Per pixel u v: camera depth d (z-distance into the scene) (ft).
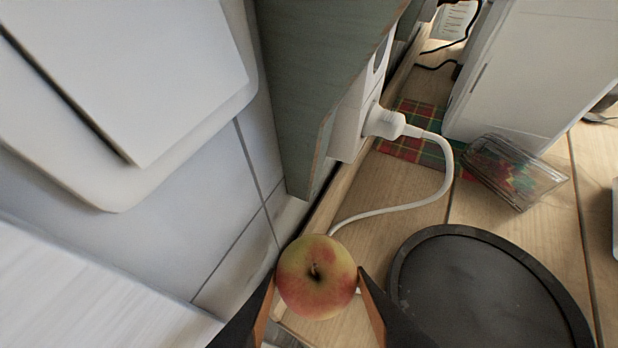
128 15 0.191
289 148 0.544
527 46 0.903
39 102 0.167
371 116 0.750
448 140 1.362
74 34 0.168
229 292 0.609
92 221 0.255
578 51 0.848
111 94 0.196
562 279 0.893
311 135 0.475
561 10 0.798
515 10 0.849
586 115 1.414
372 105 0.758
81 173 0.205
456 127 1.250
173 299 0.369
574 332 0.750
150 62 0.215
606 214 1.038
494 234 0.939
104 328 0.272
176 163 0.288
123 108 0.206
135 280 0.294
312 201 1.000
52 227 0.225
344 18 0.294
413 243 0.953
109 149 0.220
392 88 1.386
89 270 0.233
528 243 0.982
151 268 0.351
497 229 1.027
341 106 0.680
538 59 0.914
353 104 0.656
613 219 0.970
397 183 1.208
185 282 0.434
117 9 0.184
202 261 0.458
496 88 1.046
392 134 0.737
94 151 0.208
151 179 0.266
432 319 0.797
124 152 0.218
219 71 0.278
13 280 0.184
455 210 1.095
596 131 1.341
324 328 0.845
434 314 0.805
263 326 0.452
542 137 1.091
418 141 1.372
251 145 0.466
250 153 0.472
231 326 0.392
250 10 0.344
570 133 1.344
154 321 0.342
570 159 1.243
